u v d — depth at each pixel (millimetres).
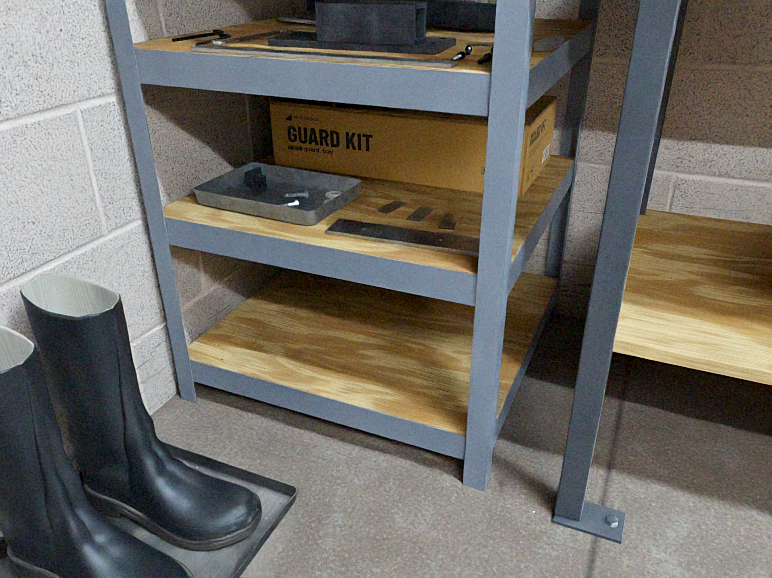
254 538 961
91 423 909
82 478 1052
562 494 968
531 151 1132
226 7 1195
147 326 1159
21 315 918
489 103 770
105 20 955
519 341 1245
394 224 1031
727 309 950
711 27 1164
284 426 1183
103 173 1004
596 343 837
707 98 1214
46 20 869
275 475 1075
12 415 745
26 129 872
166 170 1129
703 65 1197
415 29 866
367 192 1162
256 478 1048
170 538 945
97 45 950
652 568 915
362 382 1132
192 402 1246
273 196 1141
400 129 1162
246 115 1315
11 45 831
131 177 1058
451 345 1234
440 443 1038
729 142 1231
